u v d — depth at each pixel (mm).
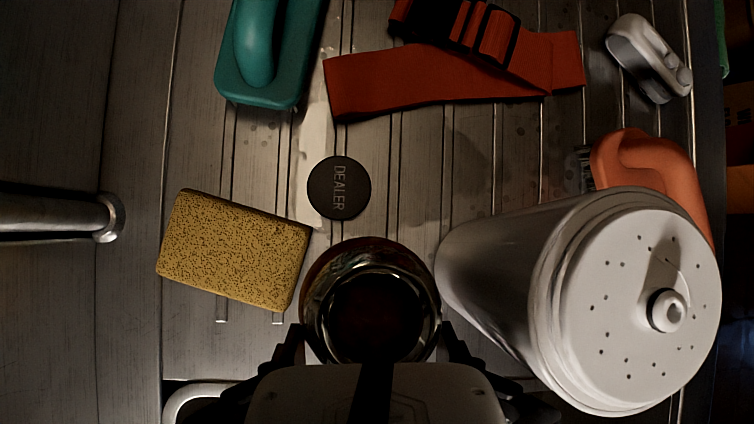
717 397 1370
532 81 337
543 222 175
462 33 327
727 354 1378
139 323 309
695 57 389
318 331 216
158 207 313
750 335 1398
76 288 276
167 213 318
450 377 169
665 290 145
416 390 160
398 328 291
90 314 295
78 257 279
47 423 234
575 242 155
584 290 149
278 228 288
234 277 283
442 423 141
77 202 262
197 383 316
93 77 283
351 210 324
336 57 320
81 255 283
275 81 287
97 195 300
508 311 178
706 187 387
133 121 311
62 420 251
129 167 310
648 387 152
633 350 151
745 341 1393
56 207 233
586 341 149
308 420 142
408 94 334
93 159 294
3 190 223
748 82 1097
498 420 145
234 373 323
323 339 217
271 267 287
